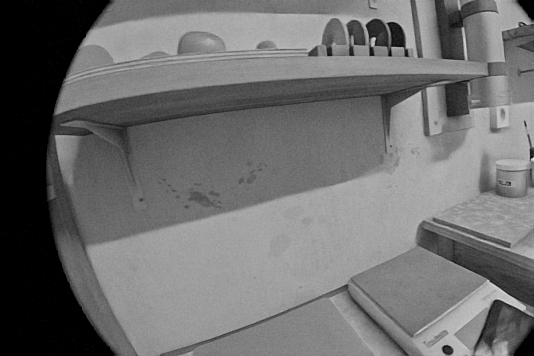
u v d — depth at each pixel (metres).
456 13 0.485
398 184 0.559
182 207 0.374
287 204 0.449
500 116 0.705
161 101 0.210
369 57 0.253
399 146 0.545
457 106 0.549
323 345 0.254
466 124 0.614
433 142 0.591
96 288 0.299
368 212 0.532
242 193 0.412
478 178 0.699
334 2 0.434
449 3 0.503
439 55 0.542
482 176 0.708
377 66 0.258
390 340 0.351
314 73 0.229
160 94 0.183
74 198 0.304
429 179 0.602
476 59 0.462
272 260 0.451
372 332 0.373
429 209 0.617
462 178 0.662
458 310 0.336
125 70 0.172
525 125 0.730
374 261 0.559
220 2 0.354
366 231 0.537
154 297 0.369
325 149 0.467
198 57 0.194
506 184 0.615
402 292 0.392
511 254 0.388
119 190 0.332
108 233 0.331
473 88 0.489
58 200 0.256
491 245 0.424
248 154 0.407
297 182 0.452
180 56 0.188
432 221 0.568
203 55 0.196
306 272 0.486
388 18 0.490
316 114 0.450
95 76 0.162
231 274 0.421
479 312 0.327
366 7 0.464
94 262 0.324
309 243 0.480
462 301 0.345
